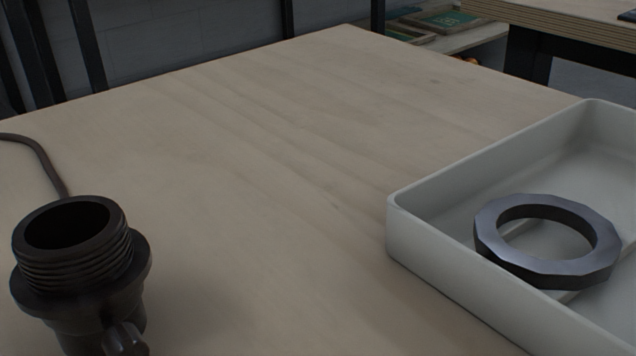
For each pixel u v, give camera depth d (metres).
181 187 0.314
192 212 0.293
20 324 0.230
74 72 2.185
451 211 0.274
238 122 0.381
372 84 0.425
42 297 0.193
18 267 0.208
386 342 0.213
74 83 2.202
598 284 0.229
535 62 0.649
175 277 0.250
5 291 0.248
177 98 0.421
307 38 0.526
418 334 0.215
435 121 0.367
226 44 2.534
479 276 0.208
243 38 2.574
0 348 0.220
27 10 1.965
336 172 0.319
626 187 0.287
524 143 0.291
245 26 2.554
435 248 0.223
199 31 2.430
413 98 0.399
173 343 0.218
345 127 0.366
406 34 2.667
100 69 1.578
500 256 0.224
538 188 0.290
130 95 0.431
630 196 0.280
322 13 2.782
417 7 3.010
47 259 0.183
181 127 0.379
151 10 2.267
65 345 0.211
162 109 0.406
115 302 0.194
